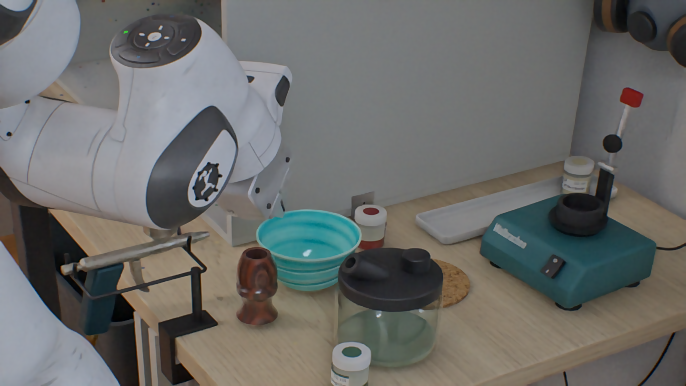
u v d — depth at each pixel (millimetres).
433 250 1351
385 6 1280
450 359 1172
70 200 931
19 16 557
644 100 1479
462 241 1370
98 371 710
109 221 1390
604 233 1279
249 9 1197
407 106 1370
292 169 1333
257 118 999
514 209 1323
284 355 1171
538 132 1503
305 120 1306
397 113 1368
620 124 1241
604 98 1540
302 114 1300
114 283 1187
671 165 1471
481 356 1177
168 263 1313
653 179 1505
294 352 1176
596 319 1238
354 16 1267
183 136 905
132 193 897
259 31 1216
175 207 908
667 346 1523
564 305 1237
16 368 592
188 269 1304
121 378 2061
